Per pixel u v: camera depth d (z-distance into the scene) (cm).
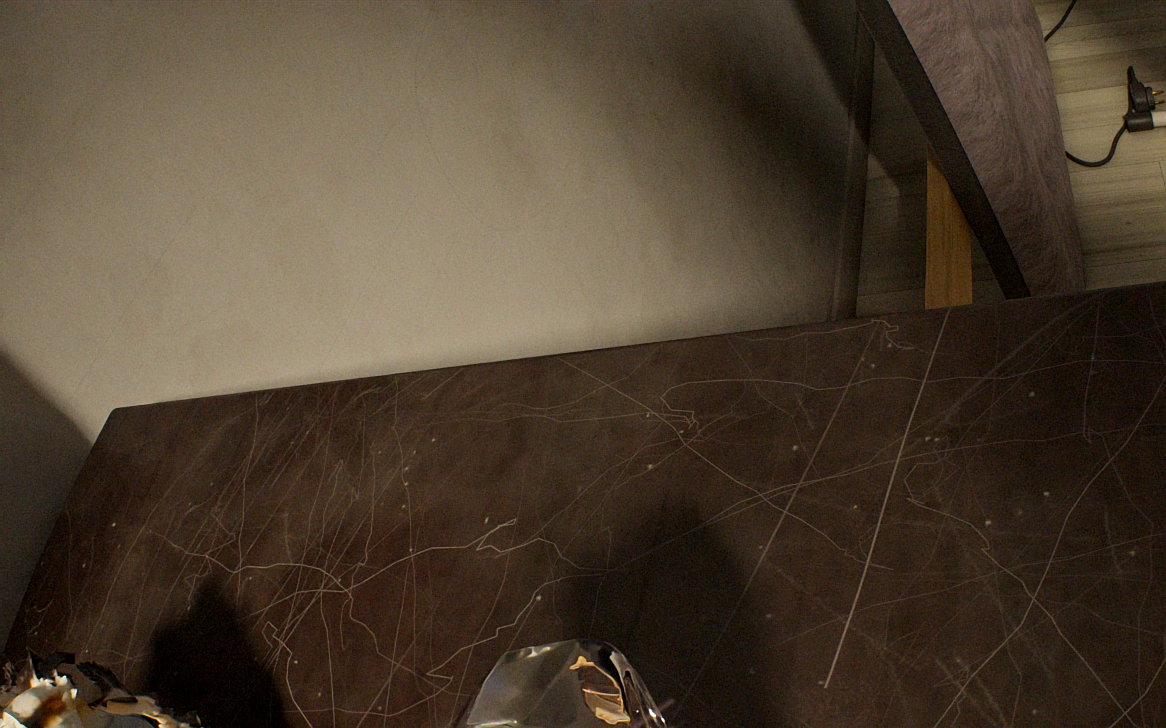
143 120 35.4
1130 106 131.0
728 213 93.5
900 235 135.2
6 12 28.6
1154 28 140.9
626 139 75.3
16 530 28.4
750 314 95.9
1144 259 113.9
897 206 139.3
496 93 59.5
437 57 54.2
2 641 26.8
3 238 29.0
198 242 37.9
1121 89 135.1
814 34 133.8
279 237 42.2
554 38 66.7
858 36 159.1
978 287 123.1
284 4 43.2
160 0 36.1
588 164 69.3
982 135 87.7
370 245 47.8
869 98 156.6
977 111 85.9
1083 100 137.1
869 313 128.3
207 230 38.4
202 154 38.3
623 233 73.1
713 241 89.2
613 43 75.1
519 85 62.0
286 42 43.2
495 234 58.0
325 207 45.1
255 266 40.7
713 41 95.6
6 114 29.1
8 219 29.3
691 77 89.1
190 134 37.7
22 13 29.4
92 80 32.9
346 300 45.9
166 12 36.5
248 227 40.5
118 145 34.2
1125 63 138.4
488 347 56.1
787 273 108.1
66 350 31.5
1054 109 125.8
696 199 86.7
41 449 29.9
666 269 79.3
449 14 55.6
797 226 113.7
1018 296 102.2
